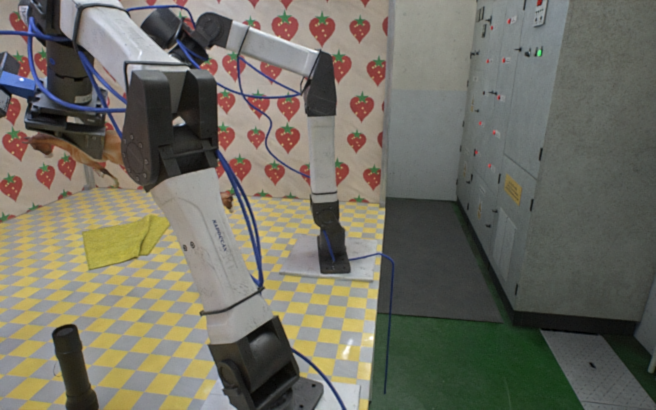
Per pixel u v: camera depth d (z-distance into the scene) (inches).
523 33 84.78
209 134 18.68
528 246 76.88
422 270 104.79
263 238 43.58
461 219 140.70
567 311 79.92
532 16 79.79
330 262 36.85
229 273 17.95
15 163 48.25
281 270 36.13
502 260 90.29
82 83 22.97
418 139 154.67
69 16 18.84
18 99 48.17
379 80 49.65
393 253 114.22
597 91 66.68
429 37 142.71
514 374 69.97
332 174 35.73
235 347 17.24
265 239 43.34
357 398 22.30
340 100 51.13
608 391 66.68
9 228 45.51
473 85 134.01
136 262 38.01
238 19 49.82
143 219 46.93
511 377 69.29
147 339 27.42
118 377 24.09
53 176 53.74
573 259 76.37
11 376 24.16
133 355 25.91
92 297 32.26
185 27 30.19
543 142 70.65
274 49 31.69
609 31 63.74
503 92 97.60
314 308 31.17
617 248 74.53
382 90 49.98
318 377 24.27
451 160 155.44
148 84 15.74
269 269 37.02
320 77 32.10
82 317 29.72
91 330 28.29
